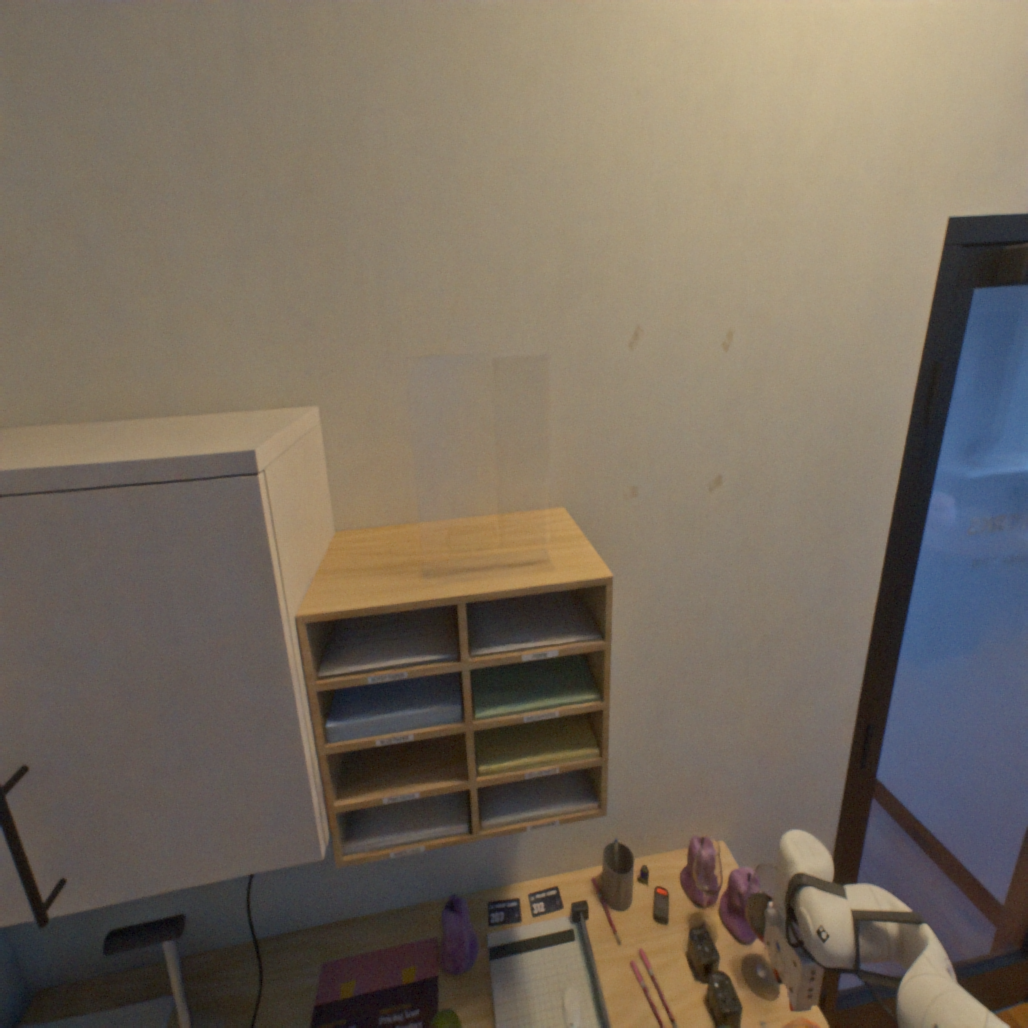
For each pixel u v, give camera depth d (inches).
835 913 27.39
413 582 29.84
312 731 28.85
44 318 31.80
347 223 33.07
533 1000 40.78
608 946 44.67
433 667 29.09
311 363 34.91
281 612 25.18
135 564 23.44
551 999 40.78
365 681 28.63
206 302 32.94
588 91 33.35
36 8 28.07
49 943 43.35
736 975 42.43
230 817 27.69
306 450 31.69
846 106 36.23
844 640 48.90
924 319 41.48
